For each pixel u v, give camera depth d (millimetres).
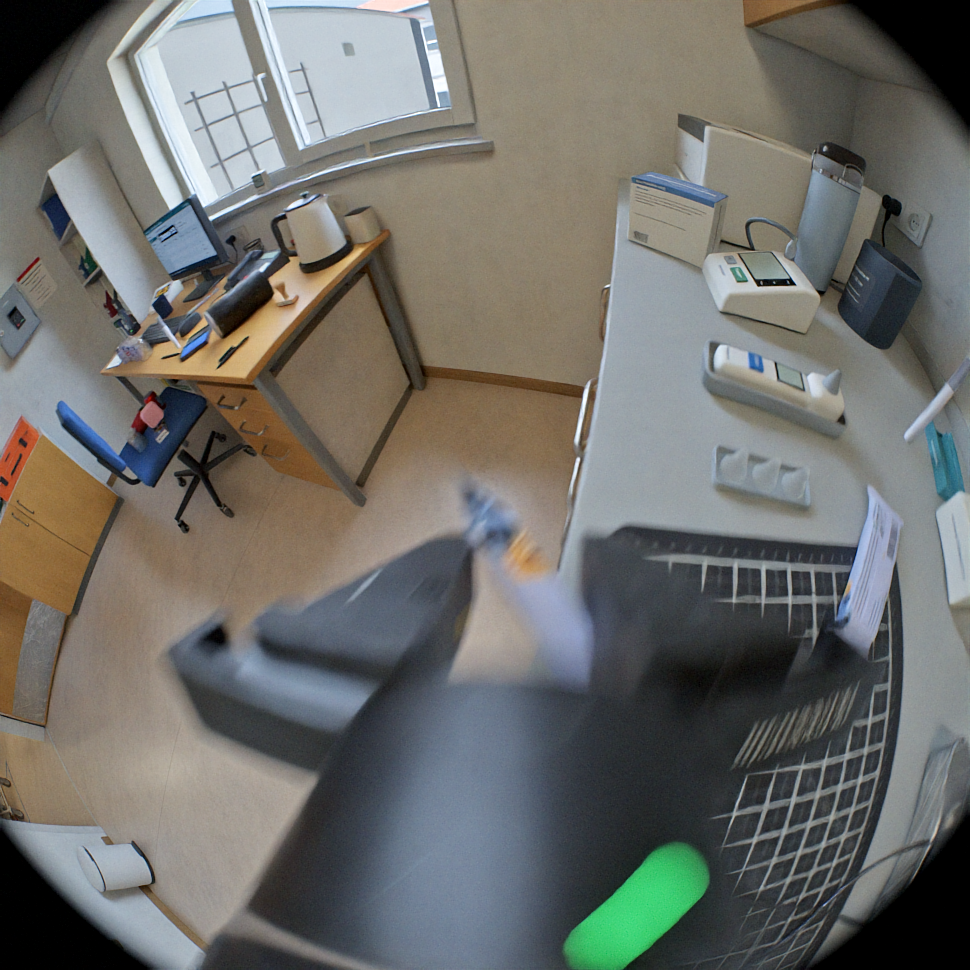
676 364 319
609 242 885
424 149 748
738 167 332
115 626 1165
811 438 253
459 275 1157
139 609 1211
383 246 1118
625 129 580
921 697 98
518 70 512
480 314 1284
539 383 1479
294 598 1182
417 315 1373
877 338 288
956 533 131
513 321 1266
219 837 638
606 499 259
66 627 1168
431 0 374
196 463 1395
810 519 216
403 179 873
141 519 1514
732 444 265
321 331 988
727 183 365
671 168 624
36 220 585
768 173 312
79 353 1296
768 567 205
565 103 567
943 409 224
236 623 1147
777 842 92
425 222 1000
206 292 1123
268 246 1198
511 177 801
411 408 1573
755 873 82
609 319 366
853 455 233
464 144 715
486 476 1341
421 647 64
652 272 413
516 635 1034
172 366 839
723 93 383
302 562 1256
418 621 65
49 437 1090
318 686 53
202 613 1179
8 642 660
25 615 853
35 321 856
